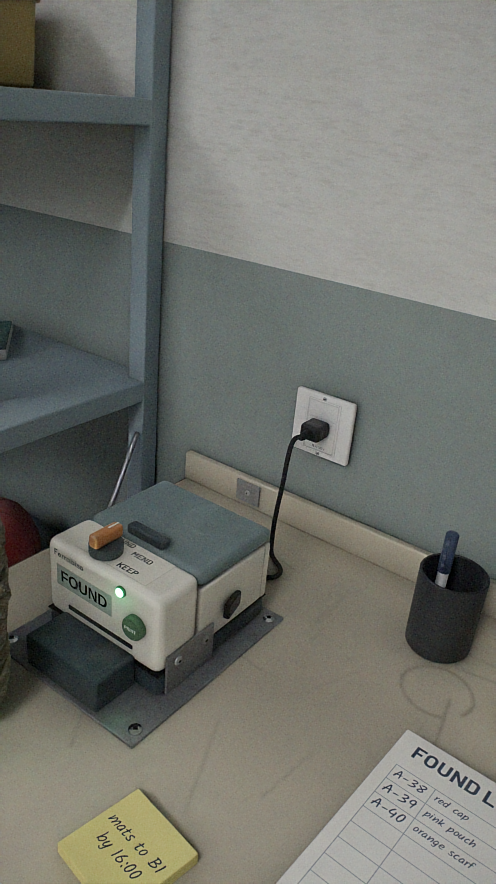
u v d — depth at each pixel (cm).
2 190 116.7
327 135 80.0
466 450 81.4
